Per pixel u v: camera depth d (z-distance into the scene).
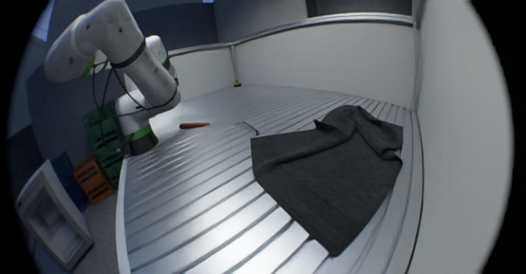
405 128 0.455
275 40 1.223
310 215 0.239
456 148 0.098
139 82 0.339
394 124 0.486
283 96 1.034
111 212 1.156
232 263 0.184
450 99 0.129
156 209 0.282
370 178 0.282
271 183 0.322
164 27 1.592
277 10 1.199
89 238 0.685
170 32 1.685
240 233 0.237
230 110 0.886
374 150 0.354
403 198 0.215
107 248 0.756
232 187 0.331
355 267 0.154
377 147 0.342
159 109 0.514
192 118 0.859
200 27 1.934
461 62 0.061
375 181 0.271
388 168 0.293
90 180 1.150
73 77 0.169
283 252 0.193
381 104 0.737
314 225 0.221
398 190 0.236
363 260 0.152
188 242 0.223
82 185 1.055
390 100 0.739
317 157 0.379
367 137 0.397
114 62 0.225
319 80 1.099
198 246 0.210
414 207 0.188
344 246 0.177
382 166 0.304
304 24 0.923
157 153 0.528
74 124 1.104
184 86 1.511
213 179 0.361
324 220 0.225
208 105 1.101
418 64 0.477
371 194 0.246
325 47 0.930
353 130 0.463
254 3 1.339
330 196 0.266
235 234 0.230
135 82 0.336
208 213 0.272
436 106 0.224
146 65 0.309
